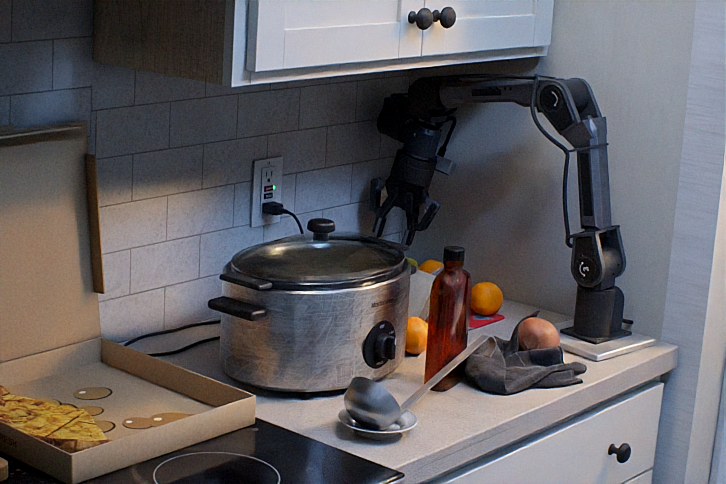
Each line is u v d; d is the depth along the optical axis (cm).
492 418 213.1
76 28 216.5
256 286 210.0
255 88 248.4
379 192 272.9
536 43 253.1
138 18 212.2
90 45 219.3
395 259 225.5
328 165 266.8
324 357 214.8
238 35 200.9
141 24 212.0
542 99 244.9
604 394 233.8
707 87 241.8
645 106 250.1
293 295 211.4
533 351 232.6
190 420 195.5
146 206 234.8
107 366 224.1
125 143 228.7
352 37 216.0
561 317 264.0
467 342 247.0
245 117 248.0
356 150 272.0
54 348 218.5
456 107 261.8
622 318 252.1
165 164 236.1
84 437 193.6
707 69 241.3
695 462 257.8
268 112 252.0
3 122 209.9
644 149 251.5
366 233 279.2
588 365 238.6
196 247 245.3
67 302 219.8
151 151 233.2
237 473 188.6
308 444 199.6
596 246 242.9
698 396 252.8
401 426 205.3
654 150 250.2
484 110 272.1
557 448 227.7
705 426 257.8
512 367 229.6
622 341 248.1
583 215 245.5
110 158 227.0
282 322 212.4
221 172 246.3
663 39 245.8
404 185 268.8
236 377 217.4
